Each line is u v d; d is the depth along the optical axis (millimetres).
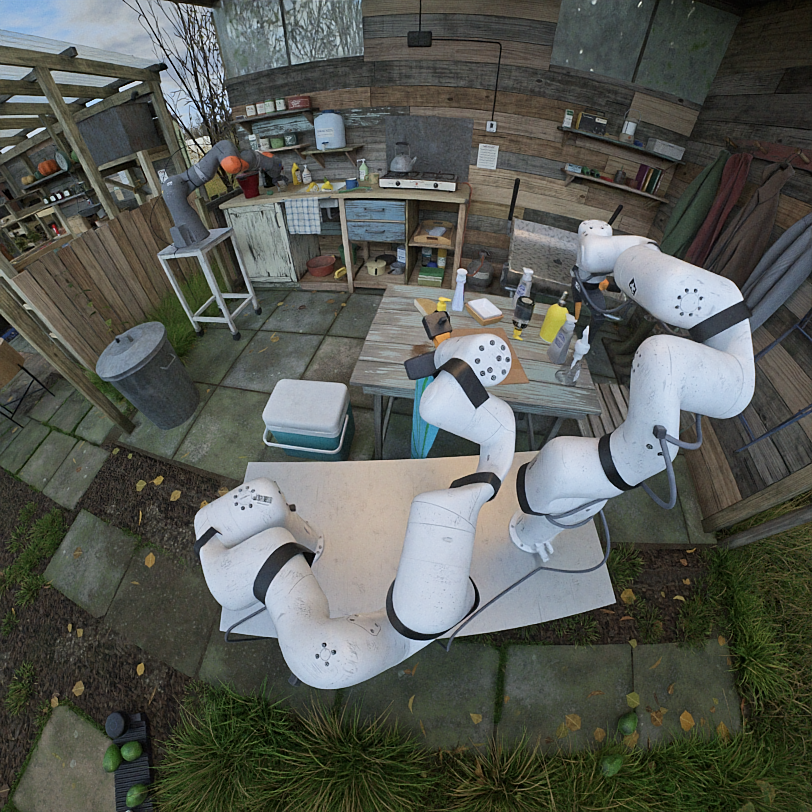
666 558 1162
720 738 627
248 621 560
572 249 1707
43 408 1667
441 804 604
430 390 409
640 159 1570
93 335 1720
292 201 1807
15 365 1402
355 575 651
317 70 1476
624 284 375
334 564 665
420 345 1014
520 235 1780
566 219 2113
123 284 1891
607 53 2227
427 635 281
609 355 2064
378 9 1151
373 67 1449
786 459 827
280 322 2252
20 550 1001
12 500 1169
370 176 1946
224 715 745
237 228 2090
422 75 1465
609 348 2121
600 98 1346
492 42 1227
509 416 421
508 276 1272
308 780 641
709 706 721
